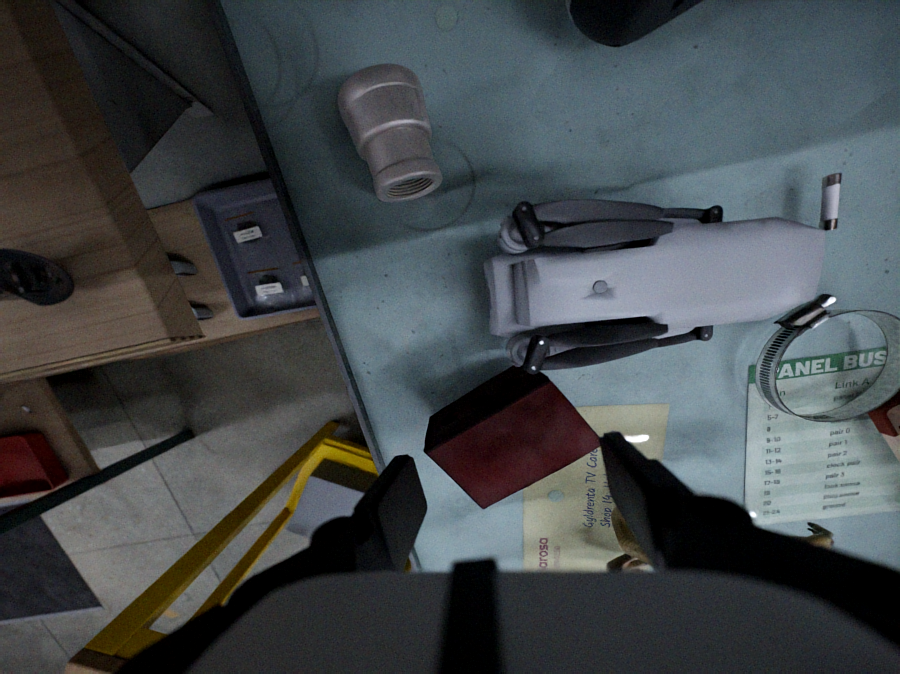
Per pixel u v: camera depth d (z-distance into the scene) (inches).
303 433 42.79
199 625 2.77
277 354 40.07
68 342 5.19
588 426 5.65
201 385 41.44
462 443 5.82
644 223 4.88
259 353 40.10
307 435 42.85
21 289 4.41
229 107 11.76
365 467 37.21
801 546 2.28
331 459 37.07
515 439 5.77
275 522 36.97
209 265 18.50
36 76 4.25
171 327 5.20
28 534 48.44
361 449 37.44
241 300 18.29
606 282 5.22
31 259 4.54
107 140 4.94
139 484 45.62
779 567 2.15
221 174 16.00
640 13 4.61
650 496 2.93
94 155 4.68
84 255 4.83
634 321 6.11
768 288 5.30
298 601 2.17
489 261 5.85
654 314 5.36
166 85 10.11
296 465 30.34
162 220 17.94
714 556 2.13
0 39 4.15
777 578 2.15
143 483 45.56
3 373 5.39
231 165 15.41
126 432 43.53
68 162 4.50
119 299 4.98
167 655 2.52
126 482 45.60
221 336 19.57
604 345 5.40
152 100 9.40
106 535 48.13
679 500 3.02
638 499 3.16
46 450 30.45
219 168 15.45
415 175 5.35
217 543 20.25
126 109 8.43
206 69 10.02
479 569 2.12
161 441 40.00
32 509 26.74
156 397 42.06
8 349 5.25
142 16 8.16
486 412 5.79
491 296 6.03
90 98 4.84
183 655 2.49
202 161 14.63
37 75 4.24
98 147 4.77
